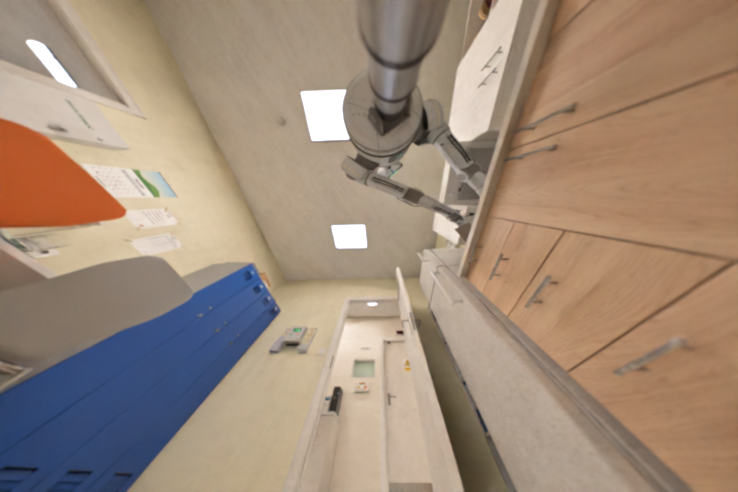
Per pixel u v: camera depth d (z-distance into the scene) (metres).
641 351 0.268
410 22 0.203
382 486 1.637
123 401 0.915
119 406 0.901
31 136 0.445
